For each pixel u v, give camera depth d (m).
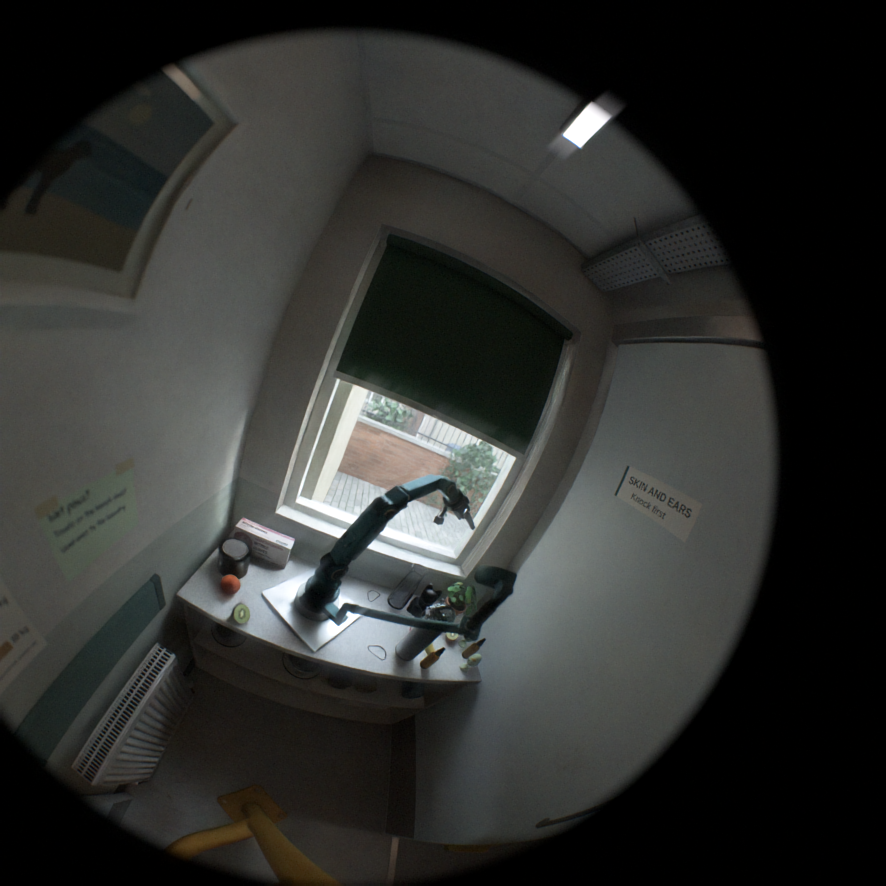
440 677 0.579
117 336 0.216
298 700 0.837
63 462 0.187
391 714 0.846
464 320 0.702
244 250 0.368
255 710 0.756
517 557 0.849
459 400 0.780
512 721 0.346
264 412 0.811
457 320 0.705
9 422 0.087
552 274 0.534
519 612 0.637
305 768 0.511
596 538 0.461
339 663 0.573
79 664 0.158
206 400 0.517
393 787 0.418
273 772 0.447
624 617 0.250
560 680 0.317
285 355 0.749
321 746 0.656
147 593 0.420
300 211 0.435
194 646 0.717
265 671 0.712
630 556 0.316
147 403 0.334
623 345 0.440
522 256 0.538
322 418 0.877
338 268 0.648
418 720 0.707
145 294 0.213
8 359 0.064
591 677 0.234
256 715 0.730
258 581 0.768
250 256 0.397
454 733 0.491
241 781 0.344
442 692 0.677
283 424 0.816
